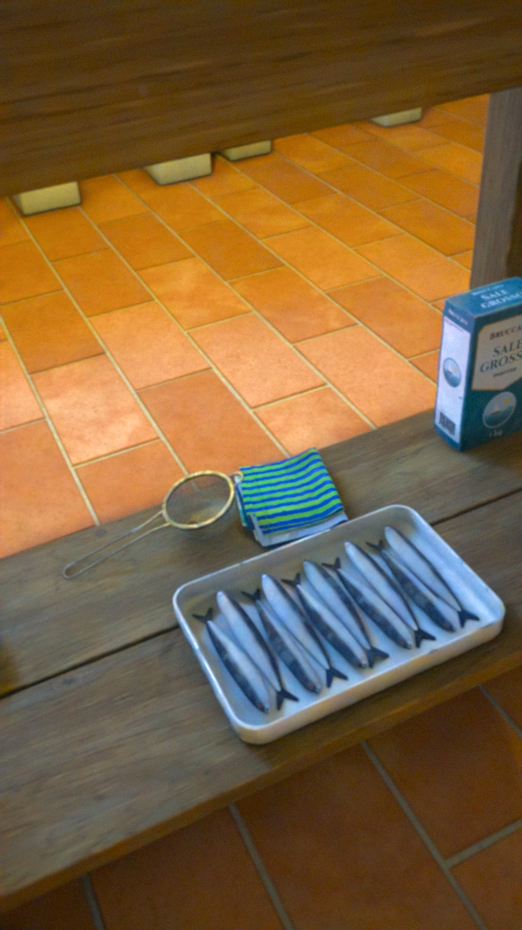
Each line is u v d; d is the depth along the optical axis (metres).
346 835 0.719
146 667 0.664
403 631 0.655
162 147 0.247
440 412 0.861
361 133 2.235
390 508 0.760
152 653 0.675
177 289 1.568
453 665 0.648
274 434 1.186
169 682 0.651
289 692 0.631
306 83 0.255
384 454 0.861
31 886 0.535
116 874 0.705
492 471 0.829
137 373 1.340
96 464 1.157
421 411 1.210
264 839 0.720
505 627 0.674
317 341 1.384
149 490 1.105
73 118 0.231
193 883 0.695
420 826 0.725
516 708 0.809
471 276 0.912
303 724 0.605
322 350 1.361
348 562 0.738
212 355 1.370
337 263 1.616
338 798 0.747
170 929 0.668
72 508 1.085
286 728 0.598
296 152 2.147
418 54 0.266
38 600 0.729
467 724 0.799
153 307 1.516
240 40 0.239
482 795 0.741
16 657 0.680
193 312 1.493
